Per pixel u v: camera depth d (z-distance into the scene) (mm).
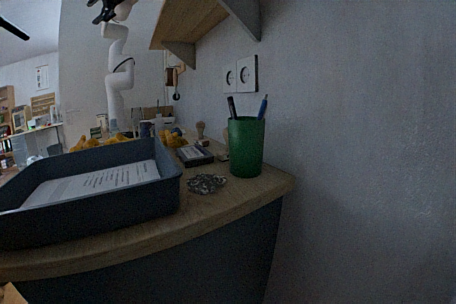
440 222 90
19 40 1317
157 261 192
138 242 157
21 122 2336
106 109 1048
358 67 178
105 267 151
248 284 339
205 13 393
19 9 772
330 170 248
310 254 297
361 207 201
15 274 67
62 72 781
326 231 262
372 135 179
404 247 133
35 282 92
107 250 138
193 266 229
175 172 209
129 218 170
